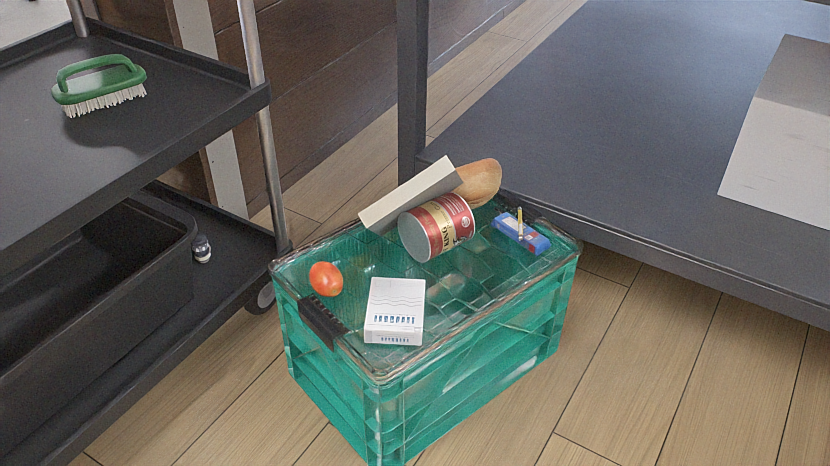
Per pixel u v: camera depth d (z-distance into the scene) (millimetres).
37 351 1011
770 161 1324
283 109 1680
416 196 1152
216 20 1392
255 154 1648
